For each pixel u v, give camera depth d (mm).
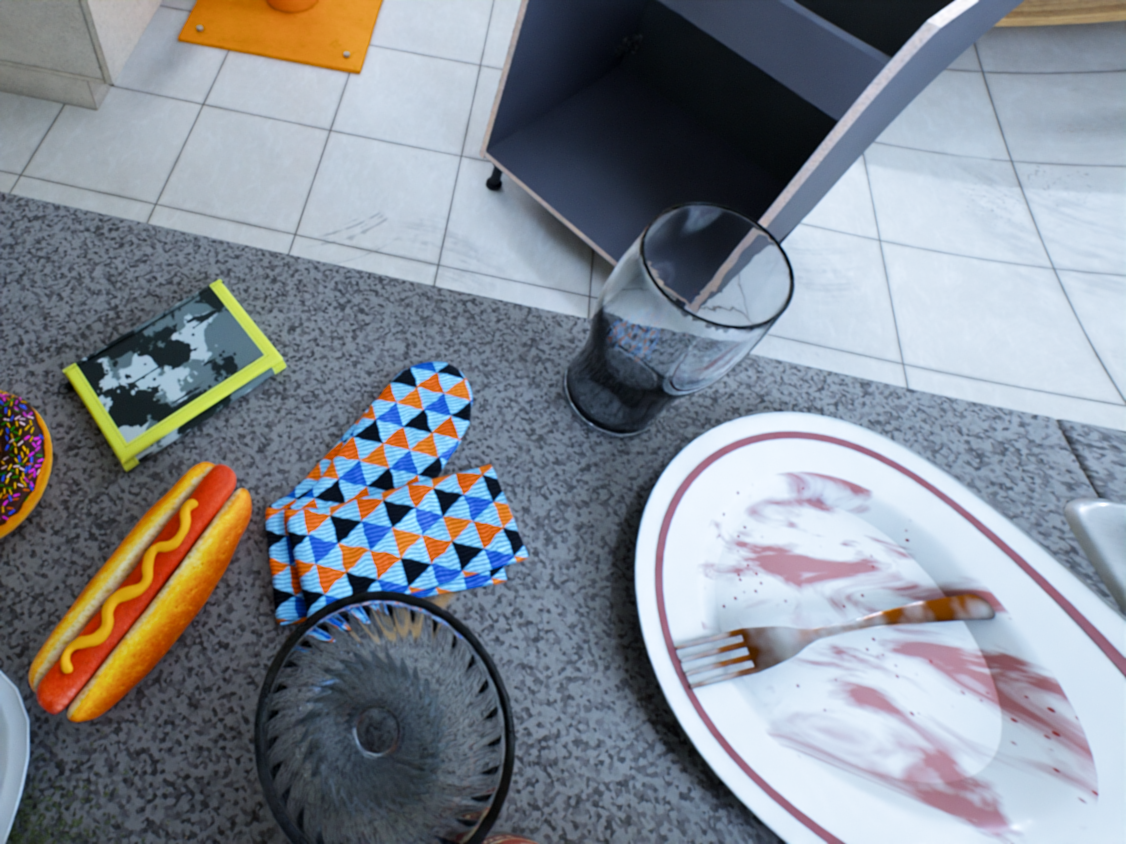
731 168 1686
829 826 368
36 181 1758
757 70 1571
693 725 384
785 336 1602
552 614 430
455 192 1785
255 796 378
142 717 396
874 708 406
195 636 418
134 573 392
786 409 504
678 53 1705
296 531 435
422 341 522
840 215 1788
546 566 444
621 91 1806
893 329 1621
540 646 421
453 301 541
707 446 467
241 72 1979
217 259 554
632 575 443
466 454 479
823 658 417
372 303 538
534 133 1723
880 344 1599
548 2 1402
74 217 570
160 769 383
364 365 511
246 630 420
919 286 1685
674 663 400
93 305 529
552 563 445
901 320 1634
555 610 431
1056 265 1725
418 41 2068
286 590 422
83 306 528
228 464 471
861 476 463
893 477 462
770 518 459
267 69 1988
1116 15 1857
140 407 473
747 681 409
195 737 392
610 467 478
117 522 449
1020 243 1758
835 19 1391
